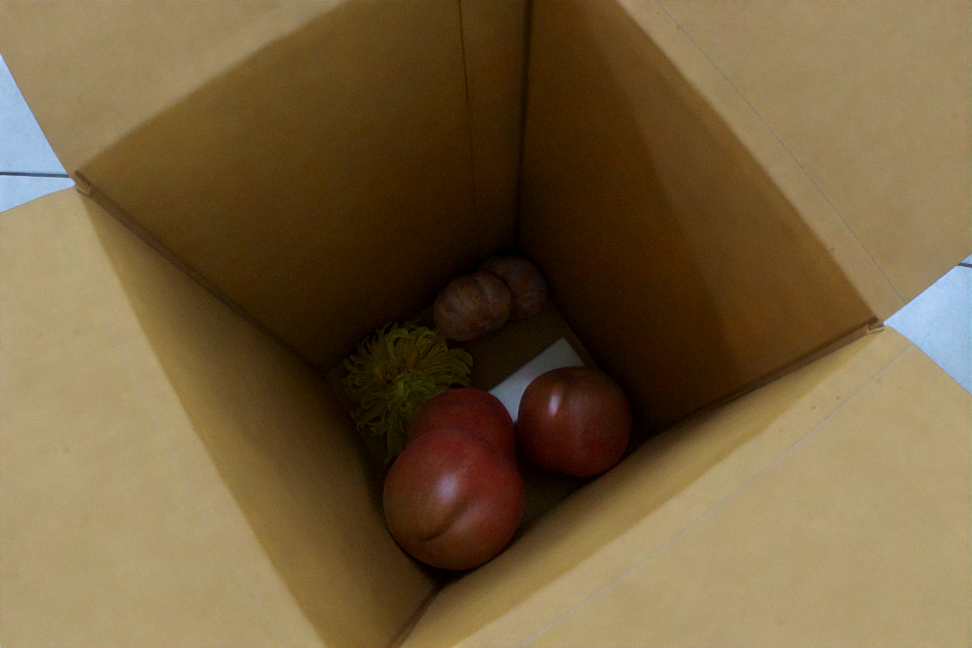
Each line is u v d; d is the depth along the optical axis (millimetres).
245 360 352
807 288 250
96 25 231
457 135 392
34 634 173
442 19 291
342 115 311
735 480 202
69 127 233
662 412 520
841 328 243
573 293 552
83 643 177
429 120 360
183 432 216
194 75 241
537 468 599
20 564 180
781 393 248
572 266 512
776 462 201
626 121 304
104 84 234
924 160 210
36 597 178
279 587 205
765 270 271
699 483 205
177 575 195
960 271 640
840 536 183
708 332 359
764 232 256
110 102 235
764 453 204
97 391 211
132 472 204
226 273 369
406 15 275
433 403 514
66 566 185
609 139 331
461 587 366
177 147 260
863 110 218
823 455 198
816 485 193
